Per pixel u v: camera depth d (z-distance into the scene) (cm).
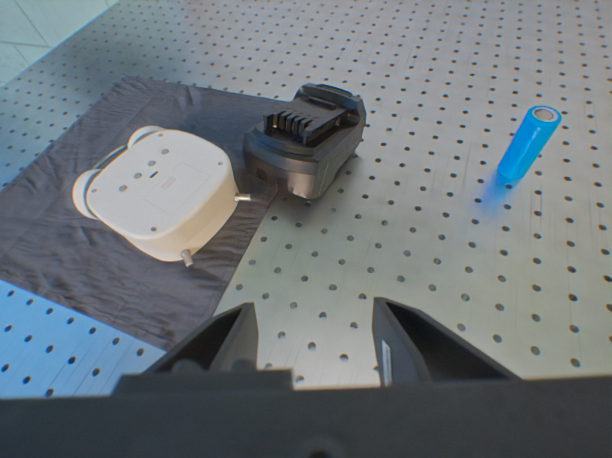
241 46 50.1
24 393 24.9
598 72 39.1
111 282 29.4
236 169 35.7
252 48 49.5
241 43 50.6
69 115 44.5
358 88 41.6
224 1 59.6
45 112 45.5
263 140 28.4
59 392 24.7
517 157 29.5
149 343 26.0
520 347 23.4
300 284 27.7
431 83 40.8
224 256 29.8
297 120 28.2
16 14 110.8
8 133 43.6
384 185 32.6
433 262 27.6
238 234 31.0
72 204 35.1
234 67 47.0
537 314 24.5
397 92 40.4
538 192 30.8
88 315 27.8
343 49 47.3
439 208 30.5
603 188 30.0
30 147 41.5
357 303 26.3
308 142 28.0
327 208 31.7
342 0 55.4
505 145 34.0
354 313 25.9
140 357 25.6
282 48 48.7
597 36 43.1
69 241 32.4
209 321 9.1
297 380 24.6
